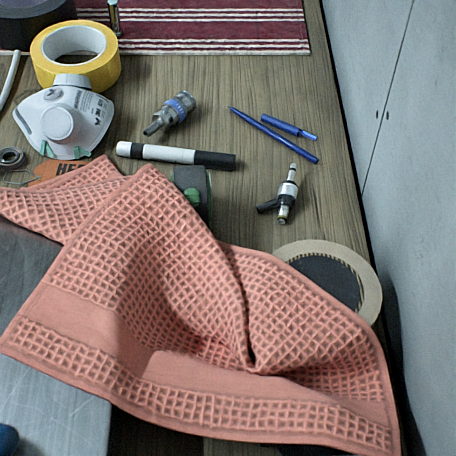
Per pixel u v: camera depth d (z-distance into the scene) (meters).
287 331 0.537
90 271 0.548
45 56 0.793
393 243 0.594
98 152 0.748
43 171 0.727
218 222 0.684
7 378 0.494
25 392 0.487
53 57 0.843
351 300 0.559
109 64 0.797
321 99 0.811
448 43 0.453
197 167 0.648
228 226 0.680
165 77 0.836
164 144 0.758
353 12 0.753
